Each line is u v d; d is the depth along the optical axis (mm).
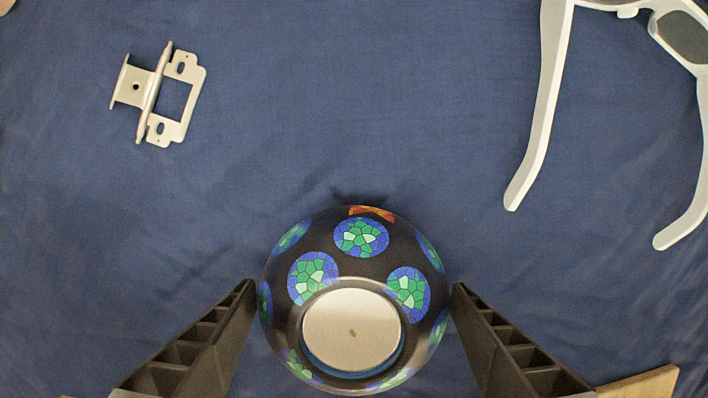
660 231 202
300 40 191
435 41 189
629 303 211
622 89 189
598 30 184
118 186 206
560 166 198
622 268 207
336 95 195
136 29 190
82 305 220
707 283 208
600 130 194
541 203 202
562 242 205
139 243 211
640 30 182
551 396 91
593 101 191
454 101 194
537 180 200
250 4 188
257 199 205
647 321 213
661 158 195
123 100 183
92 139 201
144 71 185
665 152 194
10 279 220
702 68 167
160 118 196
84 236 212
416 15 187
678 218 201
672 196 198
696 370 220
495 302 211
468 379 220
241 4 188
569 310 212
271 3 188
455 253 207
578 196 200
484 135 197
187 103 195
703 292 209
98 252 213
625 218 202
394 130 197
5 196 209
